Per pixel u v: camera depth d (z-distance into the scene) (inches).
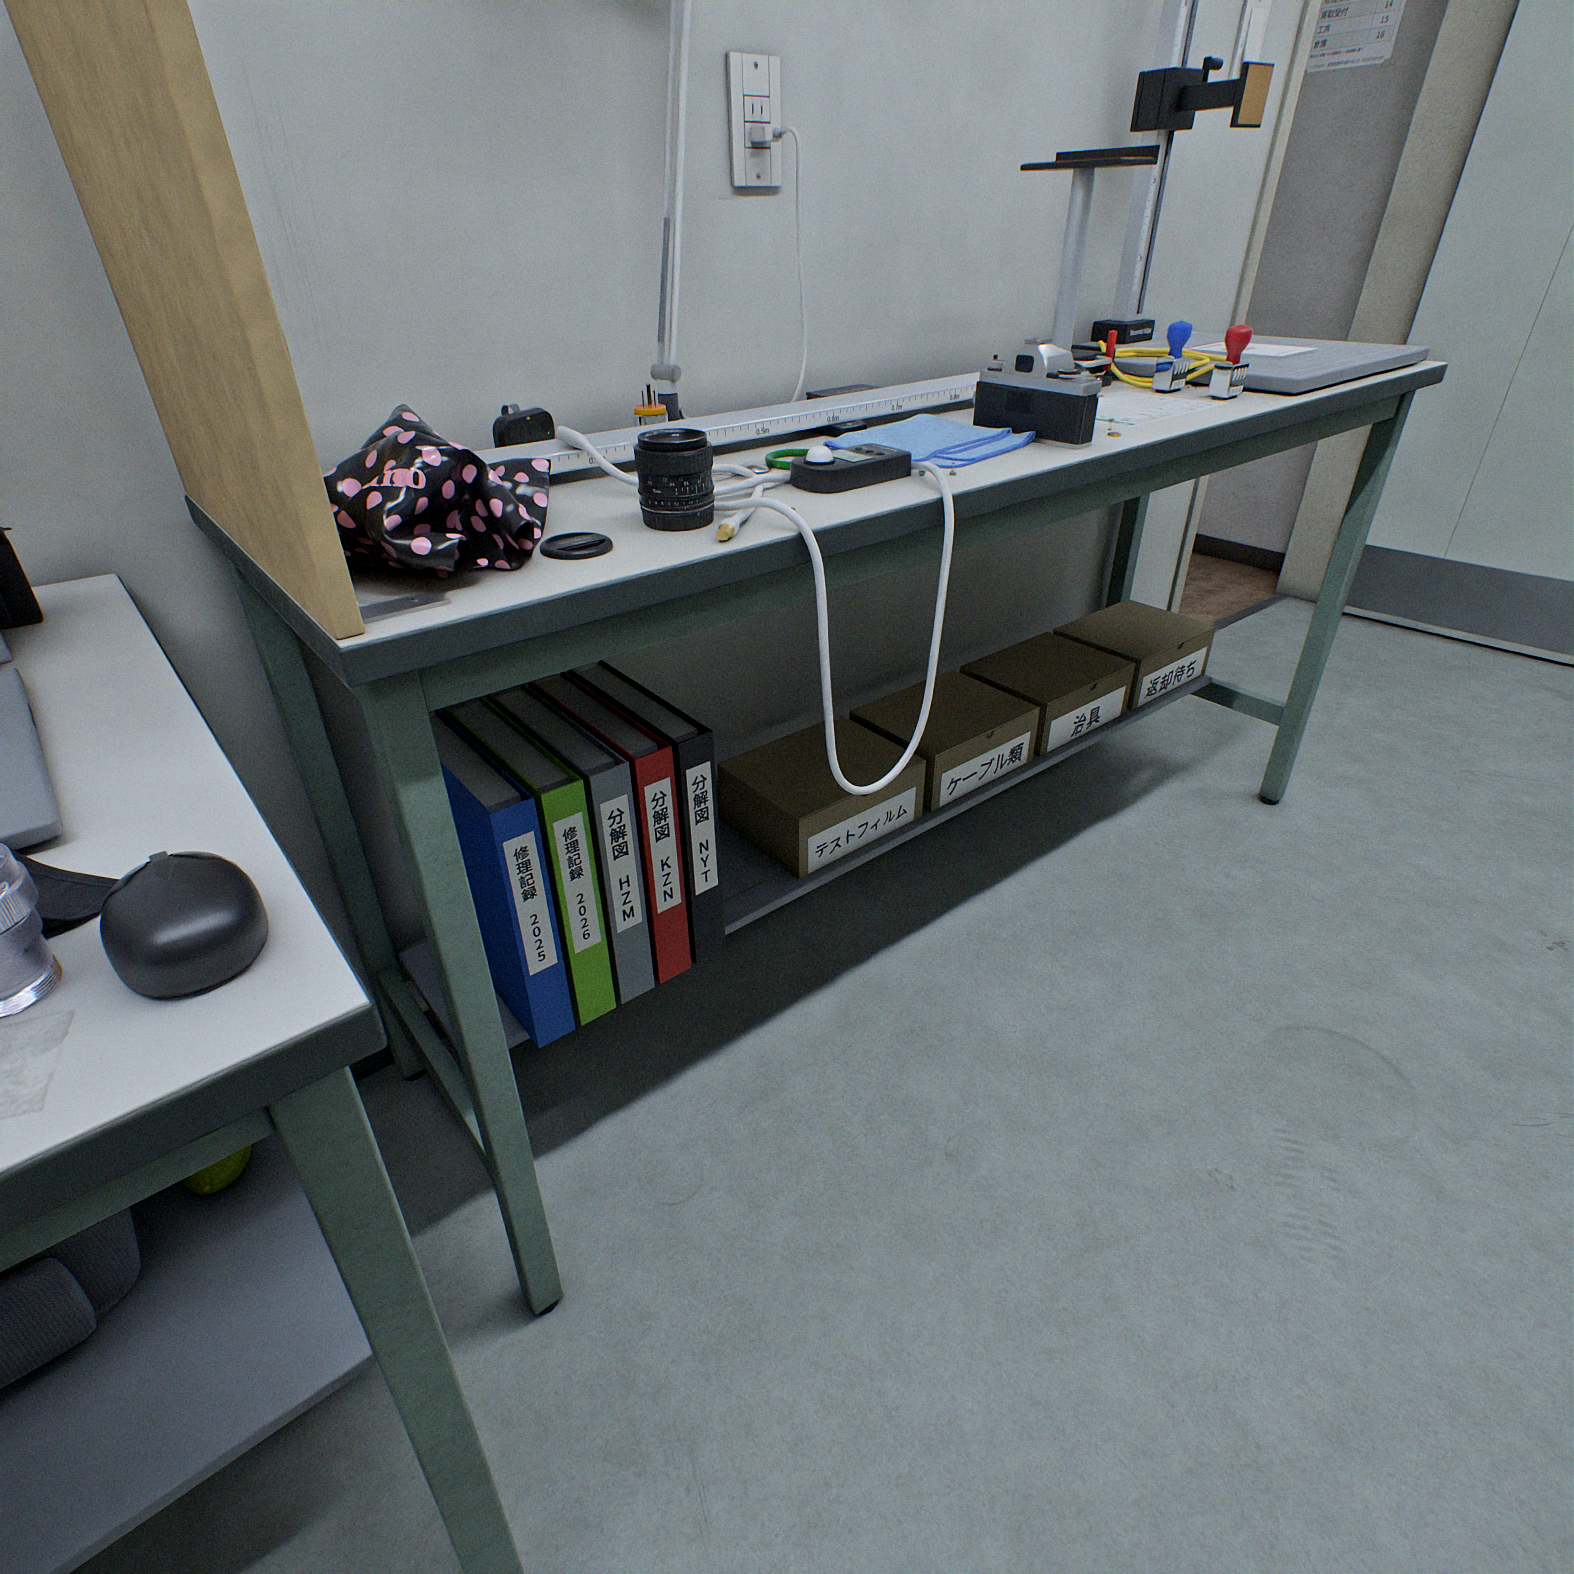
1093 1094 48.22
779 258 46.02
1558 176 79.69
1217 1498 33.53
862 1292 39.65
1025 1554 32.20
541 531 29.26
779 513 31.25
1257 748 78.42
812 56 43.09
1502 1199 43.24
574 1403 36.26
